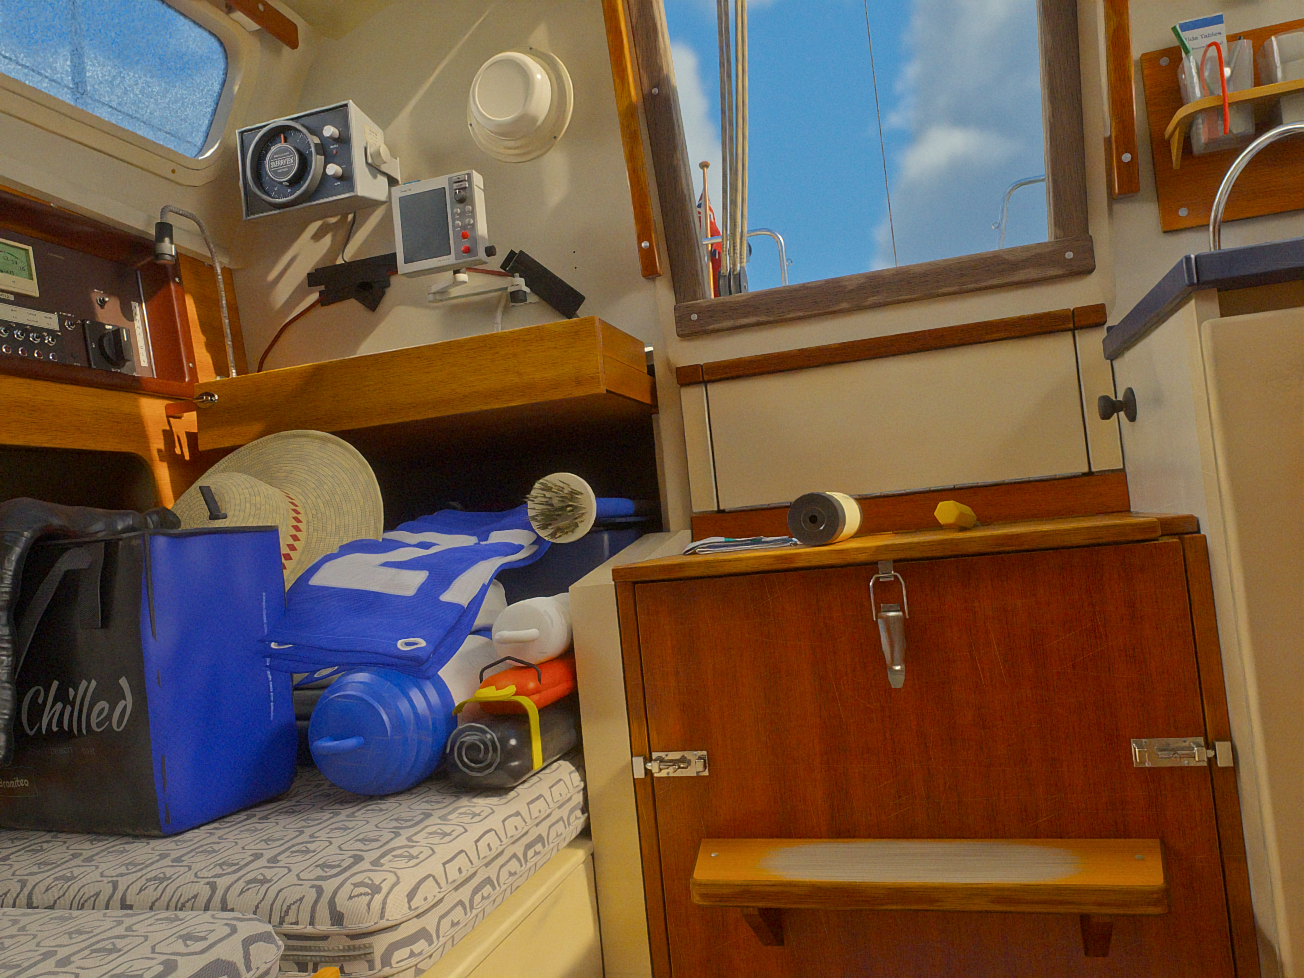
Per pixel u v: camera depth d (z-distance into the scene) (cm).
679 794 100.4
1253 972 84.6
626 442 187.3
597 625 103.4
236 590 95.0
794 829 96.8
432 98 151.3
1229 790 85.4
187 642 89.2
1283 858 77.6
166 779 86.3
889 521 128.1
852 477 129.7
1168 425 95.7
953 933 92.1
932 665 93.1
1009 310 124.7
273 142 147.0
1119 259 121.6
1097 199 121.8
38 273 129.2
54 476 156.7
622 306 141.3
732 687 98.9
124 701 85.8
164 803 86.1
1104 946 83.9
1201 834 86.0
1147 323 95.1
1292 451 77.9
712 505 135.4
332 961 69.1
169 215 148.0
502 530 120.6
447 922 75.0
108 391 131.8
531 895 89.0
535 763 93.2
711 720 99.5
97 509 101.2
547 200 145.1
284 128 146.1
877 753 94.5
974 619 92.0
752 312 133.3
